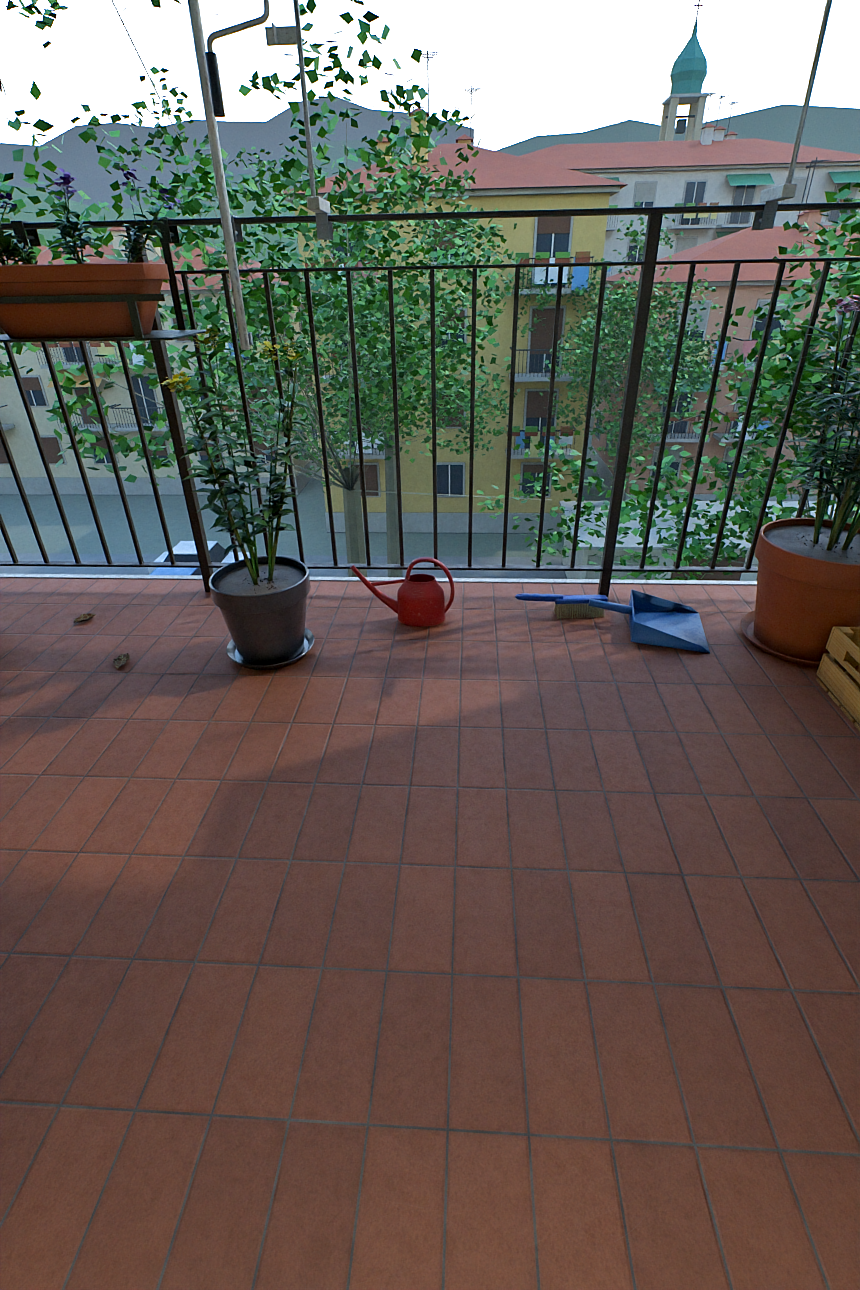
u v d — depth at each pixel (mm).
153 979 946
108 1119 789
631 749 1384
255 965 962
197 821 1220
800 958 958
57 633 1884
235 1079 826
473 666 1688
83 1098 809
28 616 1984
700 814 1215
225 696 1585
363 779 1315
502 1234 688
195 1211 709
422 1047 856
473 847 1154
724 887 1070
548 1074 825
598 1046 853
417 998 914
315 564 2059
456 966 956
